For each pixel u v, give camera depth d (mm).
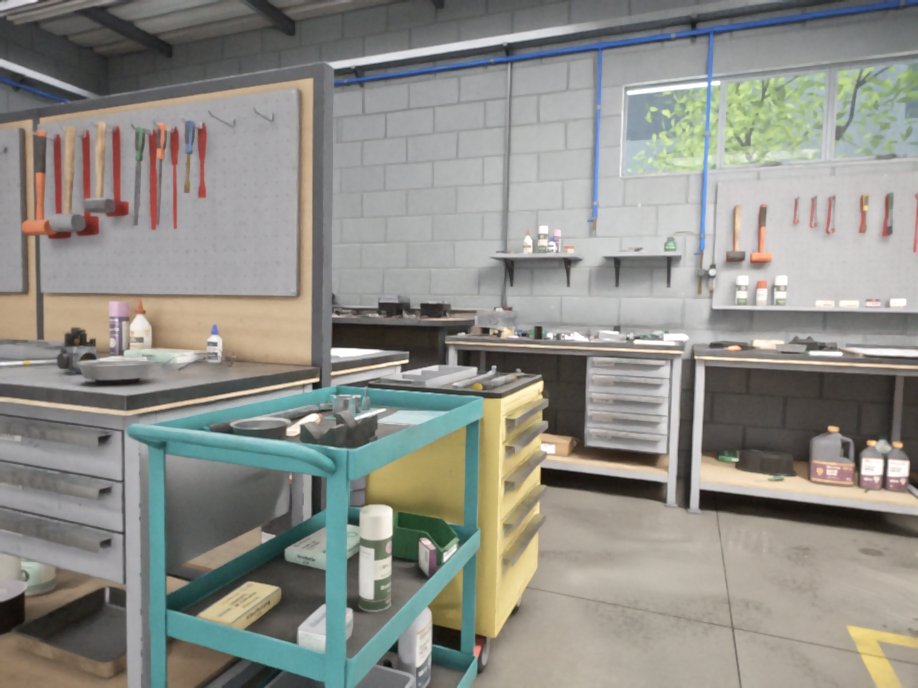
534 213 4144
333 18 4661
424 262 4472
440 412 1443
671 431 3250
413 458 1748
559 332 3847
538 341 3460
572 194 4041
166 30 4984
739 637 1959
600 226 3982
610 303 3982
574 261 4057
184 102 1821
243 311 1776
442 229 4406
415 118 4444
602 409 3388
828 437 3088
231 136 1735
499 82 4193
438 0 4223
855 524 3050
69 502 1231
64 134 1992
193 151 1790
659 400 3238
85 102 1979
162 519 1061
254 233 1721
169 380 1308
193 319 1849
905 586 2357
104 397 1113
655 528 2935
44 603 1715
